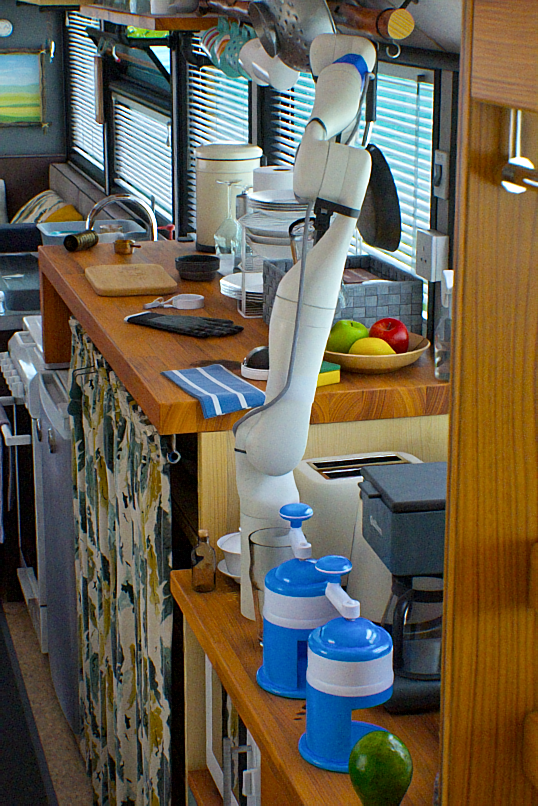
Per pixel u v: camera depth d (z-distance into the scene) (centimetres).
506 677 108.3
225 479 278.6
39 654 462.8
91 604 362.3
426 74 312.6
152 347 311.5
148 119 600.0
